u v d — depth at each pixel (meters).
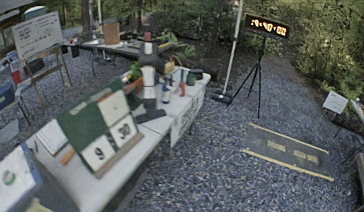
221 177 1.403
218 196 1.232
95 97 0.594
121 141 0.743
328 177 1.218
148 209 1.102
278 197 1.164
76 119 0.525
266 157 1.581
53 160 0.620
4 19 2.732
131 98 1.077
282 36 1.521
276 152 1.633
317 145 1.688
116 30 2.227
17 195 0.211
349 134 1.485
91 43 2.486
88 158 0.572
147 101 0.903
